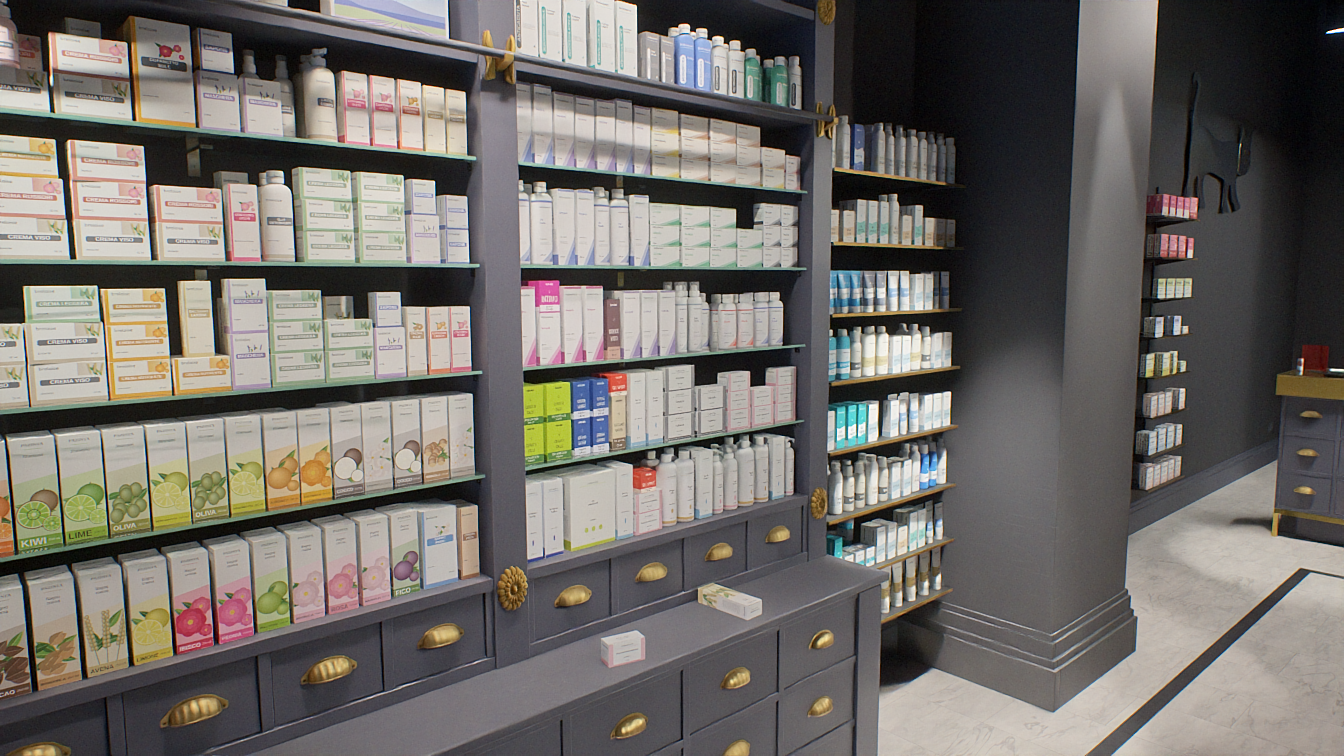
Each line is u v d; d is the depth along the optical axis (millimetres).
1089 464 3561
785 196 2834
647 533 2433
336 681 1839
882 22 3527
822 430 2876
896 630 3921
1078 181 3282
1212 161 6245
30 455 1483
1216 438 6927
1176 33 5674
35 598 1495
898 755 3111
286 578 1780
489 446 2033
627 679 2053
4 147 1425
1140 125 3638
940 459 3608
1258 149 7069
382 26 1737
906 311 3275
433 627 1982
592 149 2211
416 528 1970
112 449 1566
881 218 3175
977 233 3541
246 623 1732
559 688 1995
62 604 1522
